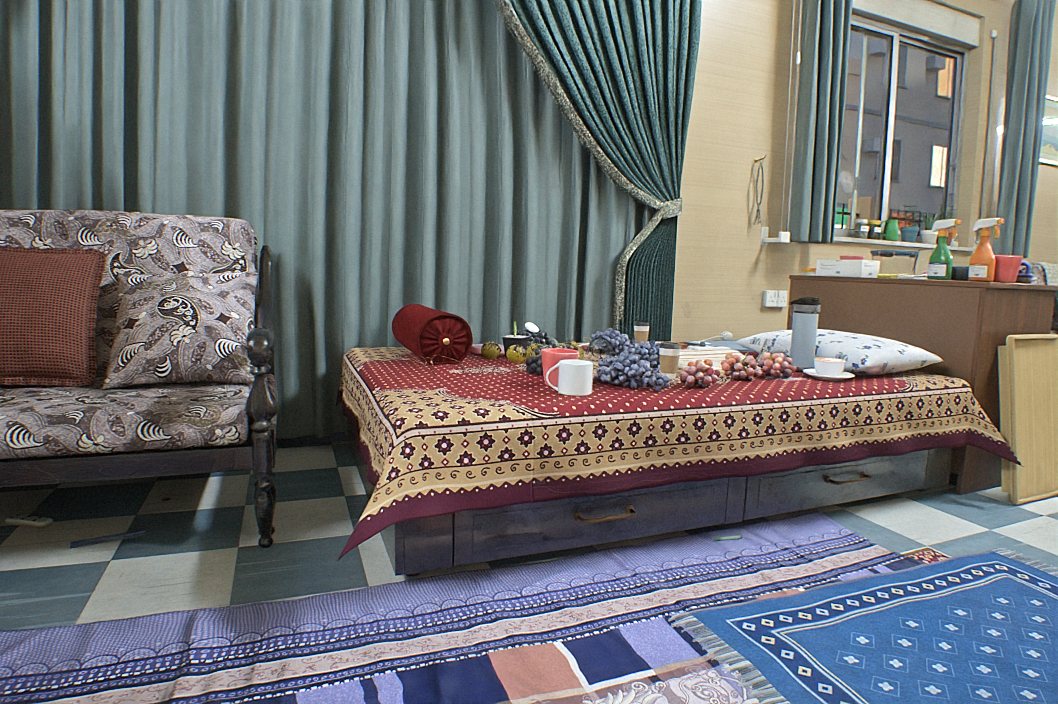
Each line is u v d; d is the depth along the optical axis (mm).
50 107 2007
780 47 3150
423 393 1557
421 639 1213
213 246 2031
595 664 1146
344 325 2427
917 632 1246
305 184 2344
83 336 1746
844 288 2546
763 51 3114
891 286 2338
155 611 1264
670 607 1351
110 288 1889
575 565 1542
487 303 2694
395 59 2374
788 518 1867
